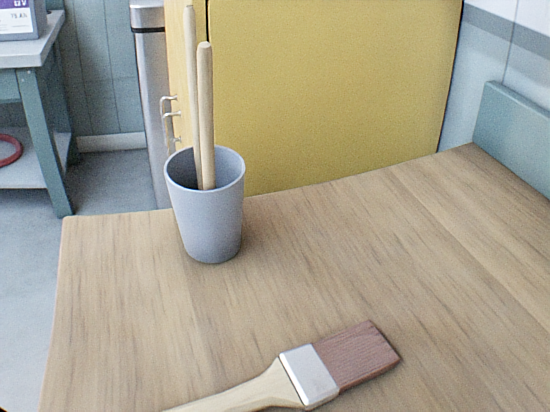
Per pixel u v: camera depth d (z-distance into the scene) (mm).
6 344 826
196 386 229
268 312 308
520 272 330
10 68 1185
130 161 1808
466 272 343
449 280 336
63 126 1662
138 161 1815
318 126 590
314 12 542
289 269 362
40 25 1323
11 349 816
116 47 1776
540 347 248
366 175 515
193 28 370
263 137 564
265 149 570
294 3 529
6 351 809
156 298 311
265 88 546
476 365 241
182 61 670
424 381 233
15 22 1244
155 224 410
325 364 243
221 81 522
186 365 246
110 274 329
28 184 1293
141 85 1230
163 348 258
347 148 620
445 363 246
